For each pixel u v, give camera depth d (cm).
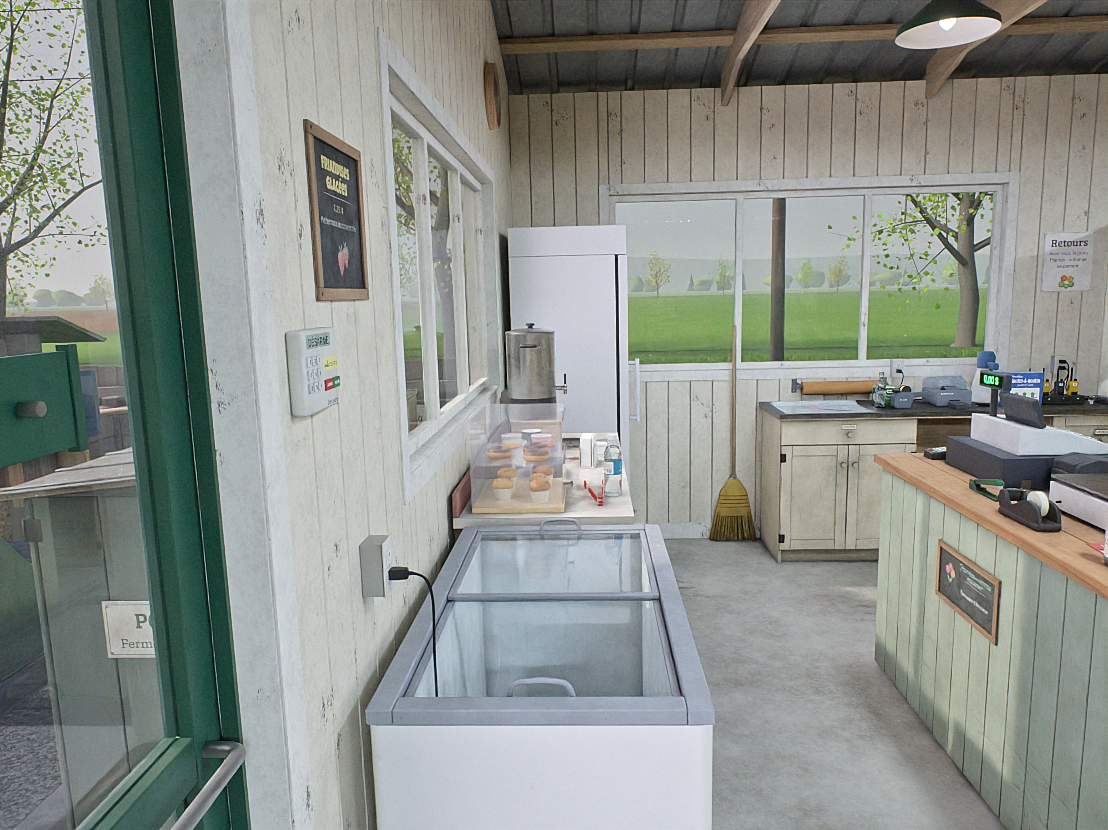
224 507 111.1
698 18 410.8
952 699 258.8
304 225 128.6
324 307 137.6
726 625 373.3
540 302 407.3
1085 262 469.3
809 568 446.6
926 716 279.5
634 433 497.2
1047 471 257.0
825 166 467.0
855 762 263.2
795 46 439.3
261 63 112.7
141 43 98.5
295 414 121.1
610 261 402.5
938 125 460.8
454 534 261.8
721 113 464.7
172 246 105.0
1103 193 463.0
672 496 502.6
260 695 115.5
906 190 472.0
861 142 464.1
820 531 449.7
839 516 447.2
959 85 456.9
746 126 465.3
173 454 104.3
